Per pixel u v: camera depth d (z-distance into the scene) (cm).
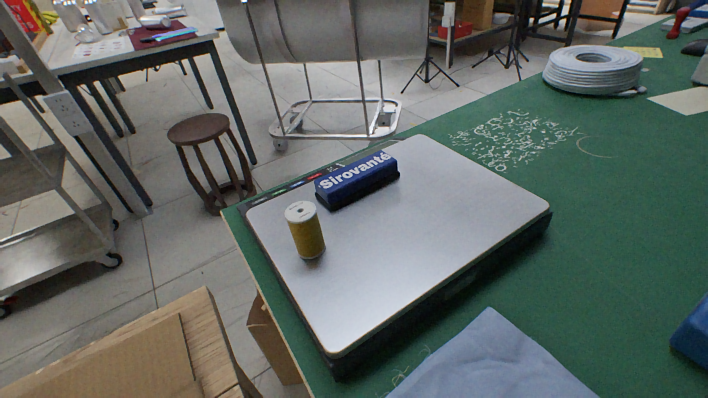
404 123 230.9
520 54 313.2
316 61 178.0
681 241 37.9
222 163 212.4
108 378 34.2
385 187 43.4
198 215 174.0
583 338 30.6
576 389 24.3
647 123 57.6
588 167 49.8
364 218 39.2
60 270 134.9
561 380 24.9
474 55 324.9
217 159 216.9
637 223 40.5
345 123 239.2
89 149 149.4
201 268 145.4
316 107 265.3
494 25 320.2
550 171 49.9
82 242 147.5
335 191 39.7
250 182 175.4
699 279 34.0
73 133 140.6
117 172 160.0
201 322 39.1
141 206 173.9
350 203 41.6
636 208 42.5
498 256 35.9
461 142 58.5
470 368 26.3
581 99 66.7
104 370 34.9
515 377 25.4
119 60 144.4
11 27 118.9
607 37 328.9
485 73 286.4
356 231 37.7
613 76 63.4
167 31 171.0
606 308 32.6
